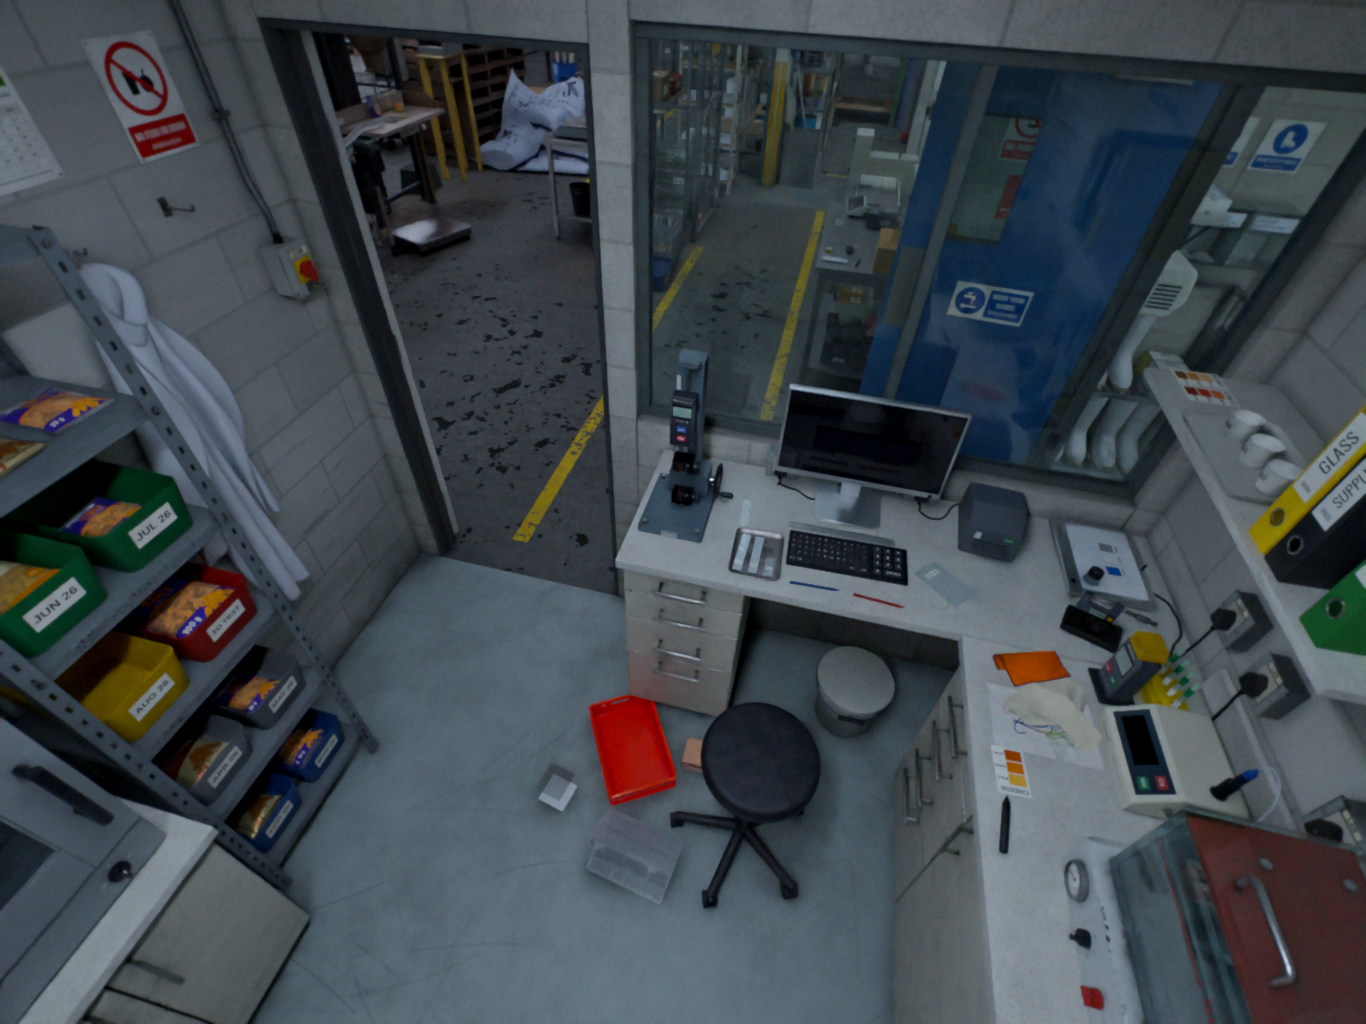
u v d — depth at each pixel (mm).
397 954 1873
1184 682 1465
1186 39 1223
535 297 5058
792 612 2656
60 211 1370
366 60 5269
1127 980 1038
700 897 2009
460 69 6772
